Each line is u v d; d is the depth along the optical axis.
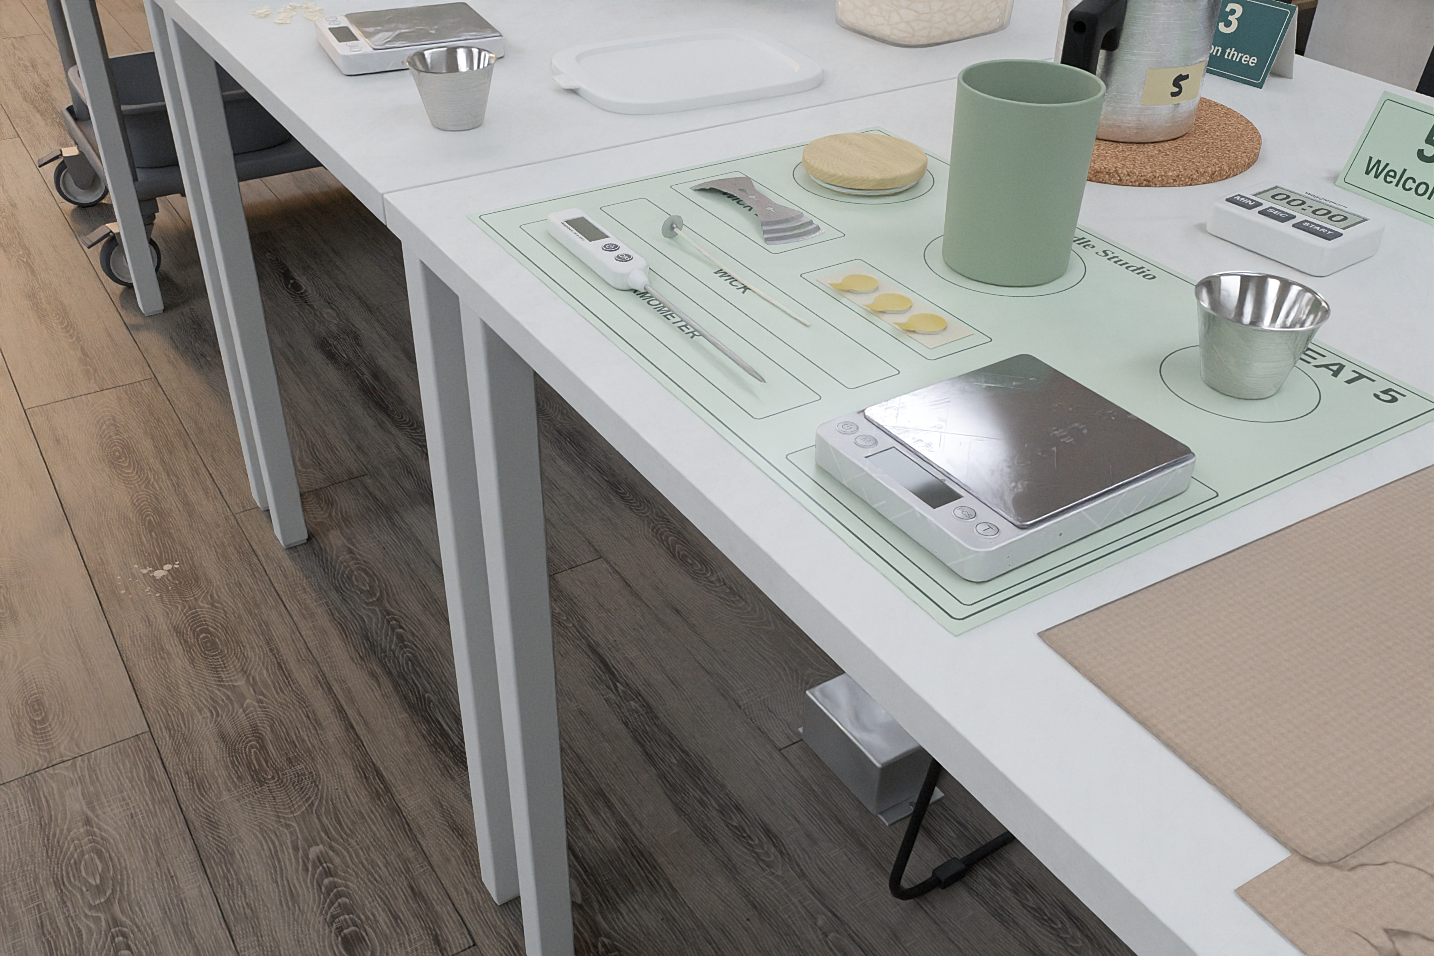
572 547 1.737
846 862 1.322
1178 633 0.484
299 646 1.568
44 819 1.347
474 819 1.237
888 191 0.820
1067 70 0.713
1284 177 0.864
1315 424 0.609
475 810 1.221
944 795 1.392
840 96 0.980
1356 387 0.638
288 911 1.261
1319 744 0.439
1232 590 0.506
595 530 1.768
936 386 0.593
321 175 2.768
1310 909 0.386
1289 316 0.634
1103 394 0.627
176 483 1.839
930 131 0.922
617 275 0.701
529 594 0.953
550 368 0.661
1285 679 0.465
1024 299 0.708
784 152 0.880
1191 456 0.555
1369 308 0.710
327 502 1.809
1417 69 2.785
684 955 1.229
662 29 1.113
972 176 0.696
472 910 1.266
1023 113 0.663
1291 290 0.632
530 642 0.978
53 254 2.431
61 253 2.435
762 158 0.870
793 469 0.570
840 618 0.492
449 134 0.899
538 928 1.155
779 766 1.426
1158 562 0.523
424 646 1.572
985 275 0.719
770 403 0.615
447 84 0.876
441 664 1.547
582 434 1.963
